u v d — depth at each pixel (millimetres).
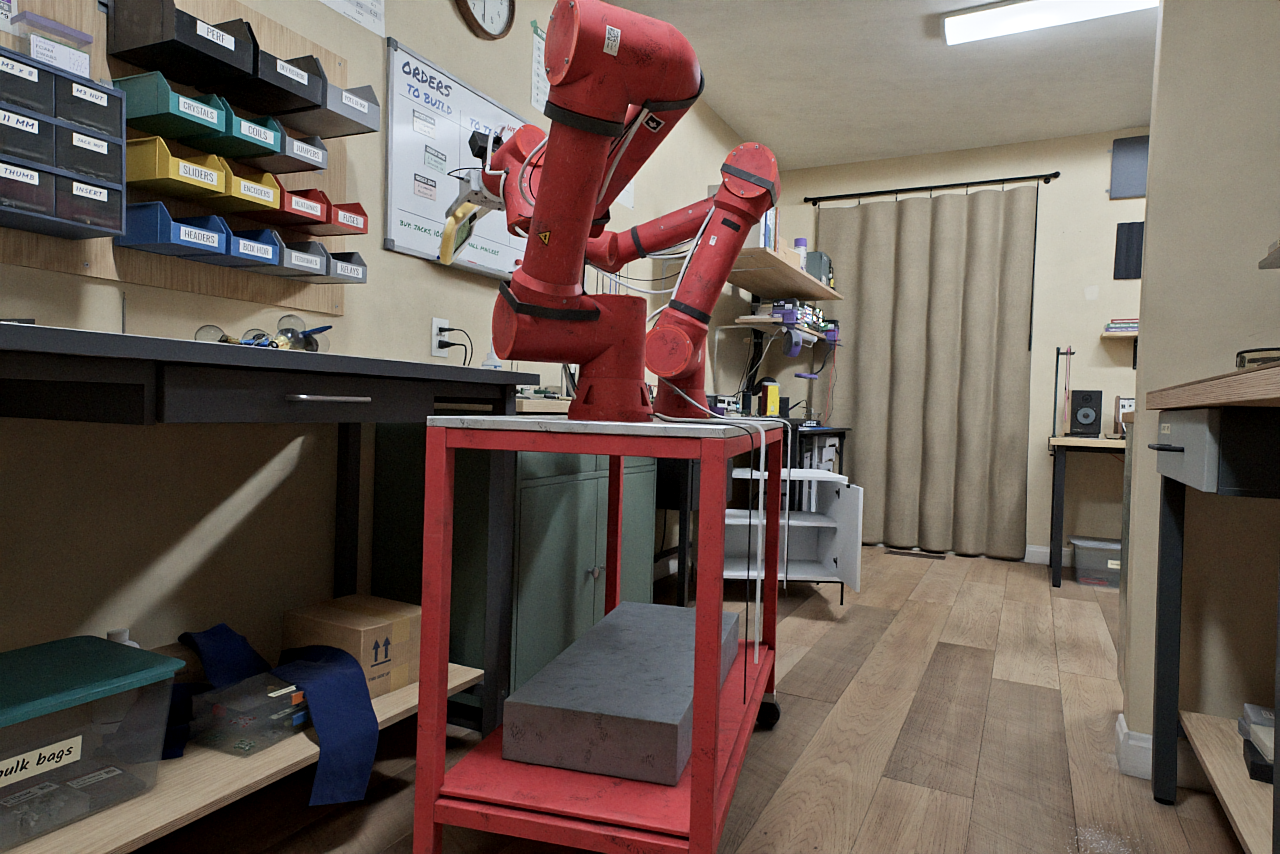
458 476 1977
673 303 1742
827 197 5037
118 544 1546
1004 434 4556
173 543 1641
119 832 1128
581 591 2195
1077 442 3840
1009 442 4544
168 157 1421
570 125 1094
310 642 1675
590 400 1313
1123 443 3757
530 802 1203
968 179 4715
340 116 1743
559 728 1313
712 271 1717
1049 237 4526
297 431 1900
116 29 1471
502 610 1756
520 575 1926
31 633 1424
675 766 1262
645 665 1540
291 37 1840
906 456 4805
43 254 1406
